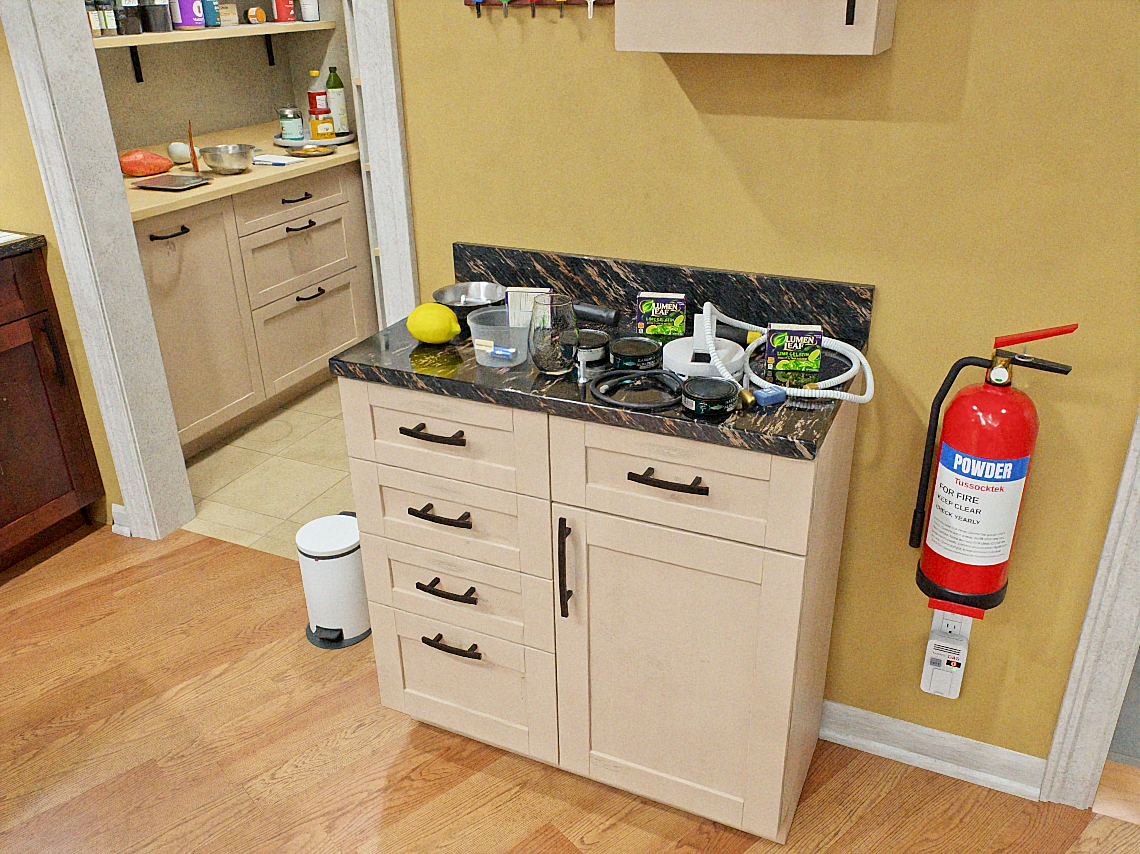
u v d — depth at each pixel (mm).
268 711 2168
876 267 1640
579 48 1709
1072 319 1540
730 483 1442
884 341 1685
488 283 1904
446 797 1930
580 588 1643
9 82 2355
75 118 2366
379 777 1982
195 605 2542
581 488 1556
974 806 1885
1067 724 1806
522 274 1923
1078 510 1658
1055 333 1457
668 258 1797
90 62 2378
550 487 1588
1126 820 1846
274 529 2888
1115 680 1737
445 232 1986
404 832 1853
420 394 1623
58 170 2386
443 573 1784
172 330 3079
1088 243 1487
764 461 1394
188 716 2158
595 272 1851
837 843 1811
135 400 2677
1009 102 1457
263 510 2993
